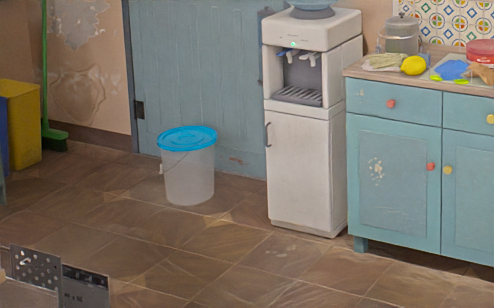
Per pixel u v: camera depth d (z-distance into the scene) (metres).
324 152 3.614
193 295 3.327
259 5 4.124
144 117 4.553
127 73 4.534
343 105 3.688
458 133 3.286
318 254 3.622
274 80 3.703
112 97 4.615
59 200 4.101
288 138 3.675
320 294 3.334
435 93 3.291
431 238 3.433
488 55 3.419
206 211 3.992
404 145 3.391
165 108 4.501
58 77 4.747
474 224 3.337
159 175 4.367
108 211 3.993
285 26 3.562
